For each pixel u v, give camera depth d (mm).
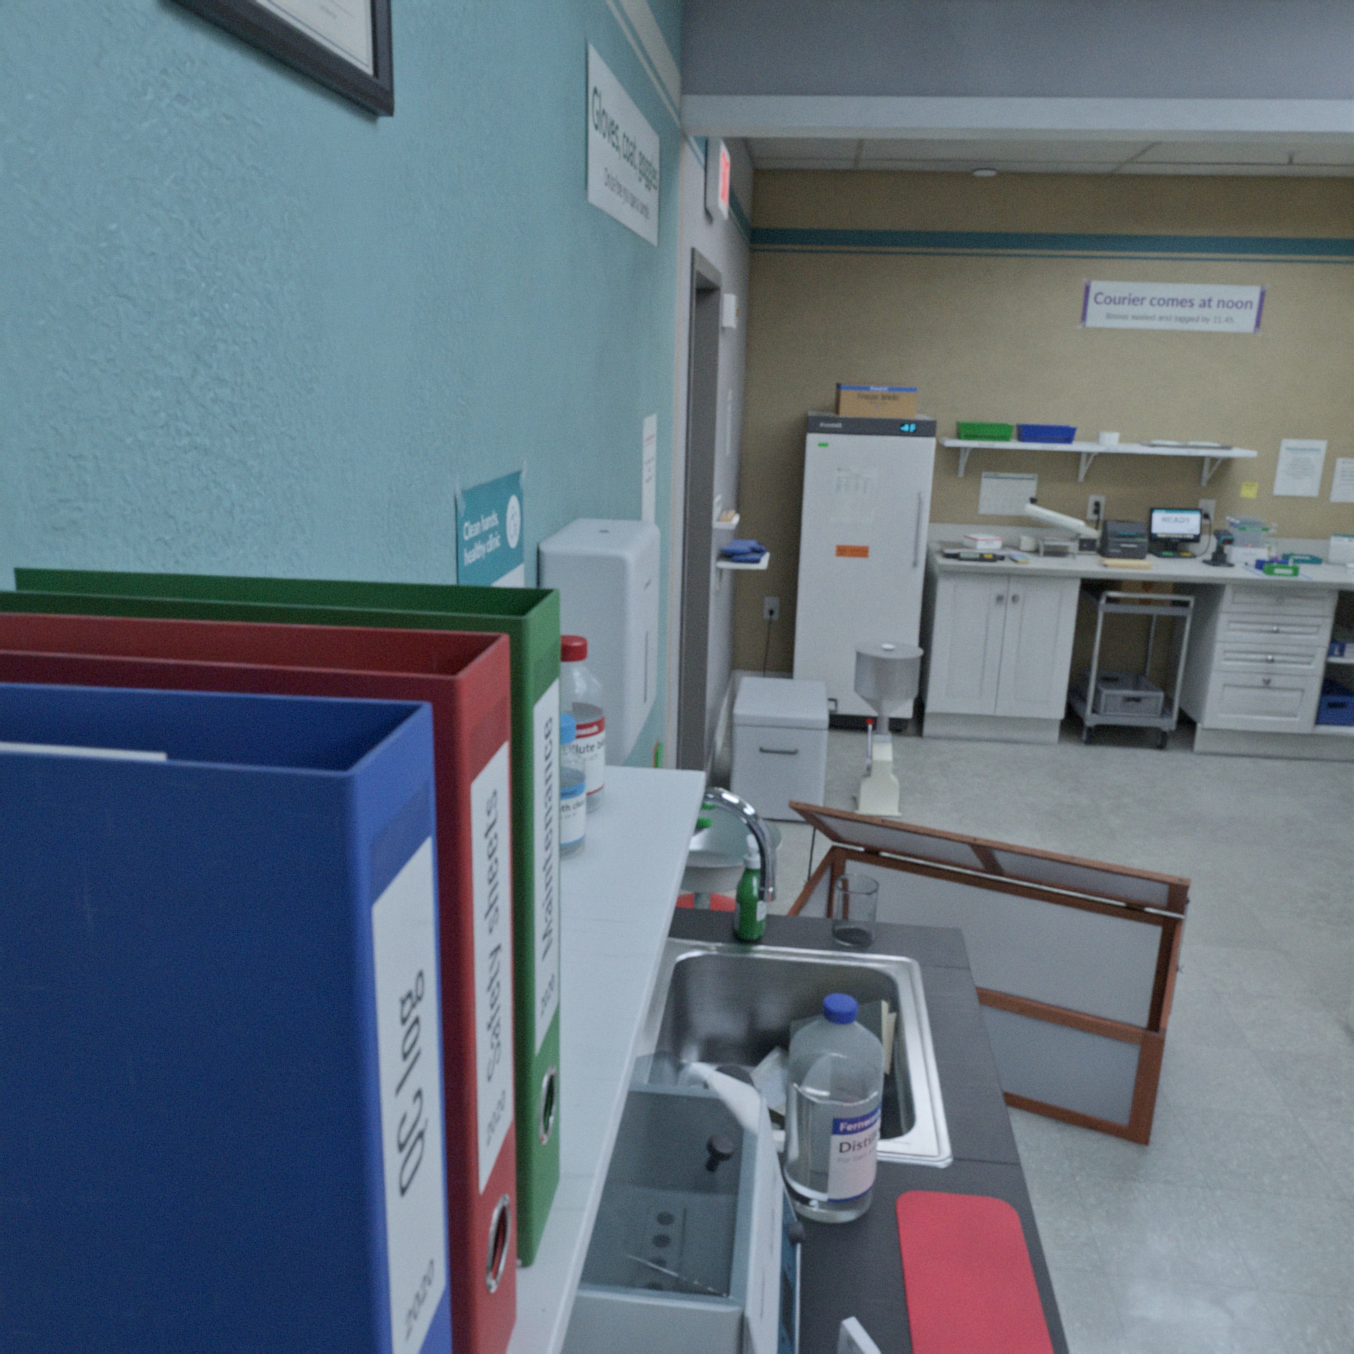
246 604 439
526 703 438
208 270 673
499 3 1228
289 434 790
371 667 408
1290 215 5576
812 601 5686
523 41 1332
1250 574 5453
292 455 796
